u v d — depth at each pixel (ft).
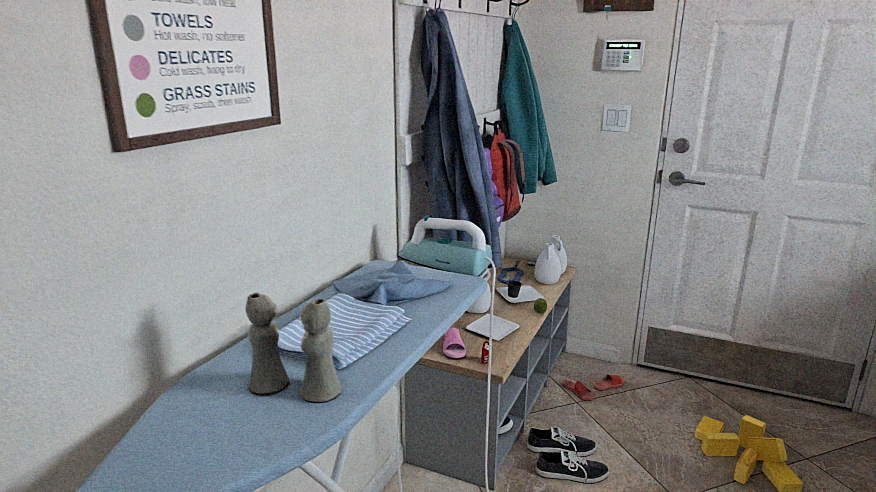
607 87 8.237
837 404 8.203
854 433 7.684
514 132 8.213
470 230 5.254
